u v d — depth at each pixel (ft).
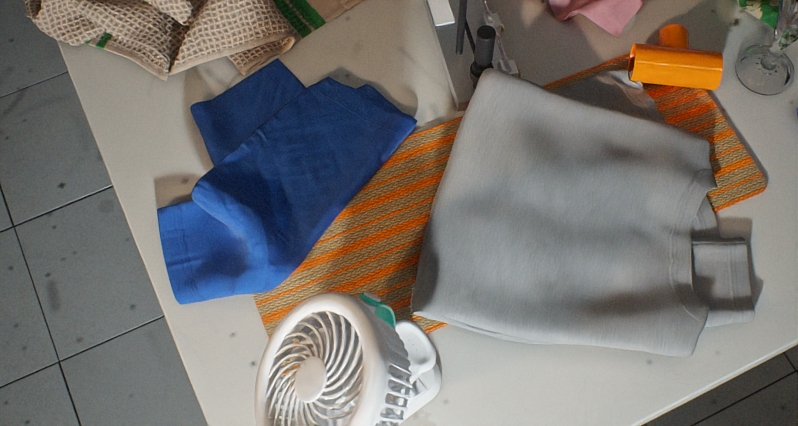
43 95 6.465
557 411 2.886
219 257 3.076
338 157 3.232
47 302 5.815
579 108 3.208
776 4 3.463
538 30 3.500
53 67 6.564
